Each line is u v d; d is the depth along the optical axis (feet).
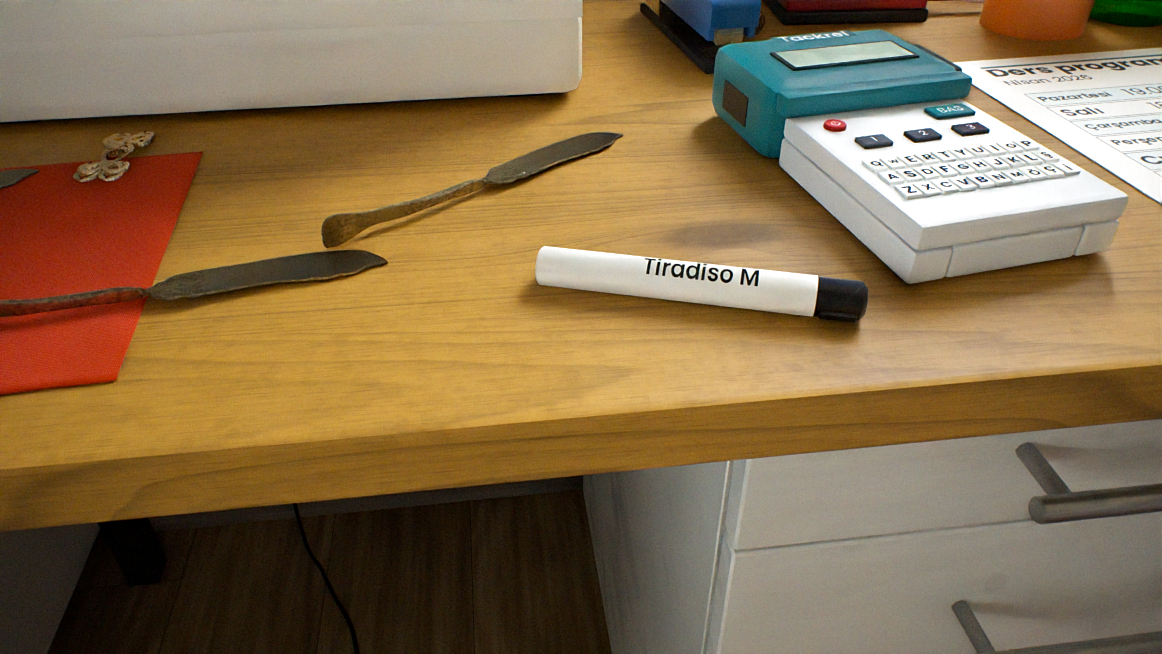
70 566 3.378
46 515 0.934
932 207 1.135
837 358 1.030
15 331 1.081
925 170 1.213
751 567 1.388
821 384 0.991
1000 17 2.039
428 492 4.016
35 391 0.991
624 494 2.528
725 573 1.421
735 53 1.526
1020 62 1.877
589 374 1.009
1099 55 1.911
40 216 1.330
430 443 0.943
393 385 0.995
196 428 0.938
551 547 3.837
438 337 1.071
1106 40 2.008
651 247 1.247
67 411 0.962
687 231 1.285
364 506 4.010
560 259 1.130
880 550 1.405
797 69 1.434
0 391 0.985
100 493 0.926
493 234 1.282
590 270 1.121
